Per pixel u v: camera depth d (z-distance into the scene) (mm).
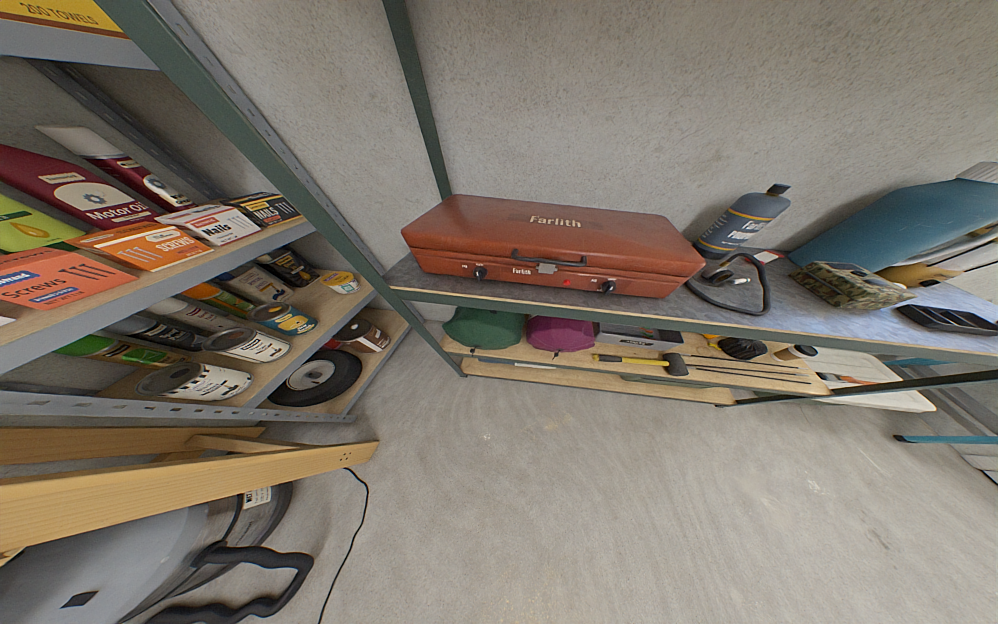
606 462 879
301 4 337
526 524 732
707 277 472
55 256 315
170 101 471
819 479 888
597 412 1025
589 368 729
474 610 601
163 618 544
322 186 615
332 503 736
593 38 335
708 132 420
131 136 512
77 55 285
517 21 329
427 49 364
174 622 541
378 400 994
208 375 493
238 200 505
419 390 1042
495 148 484
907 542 767
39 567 371
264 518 632
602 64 358
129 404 375
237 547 523
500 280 411
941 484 906
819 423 1062
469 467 836
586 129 436
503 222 399
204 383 487
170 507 343
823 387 725
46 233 399
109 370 549
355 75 402
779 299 445
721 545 728
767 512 800
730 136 422
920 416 1120
